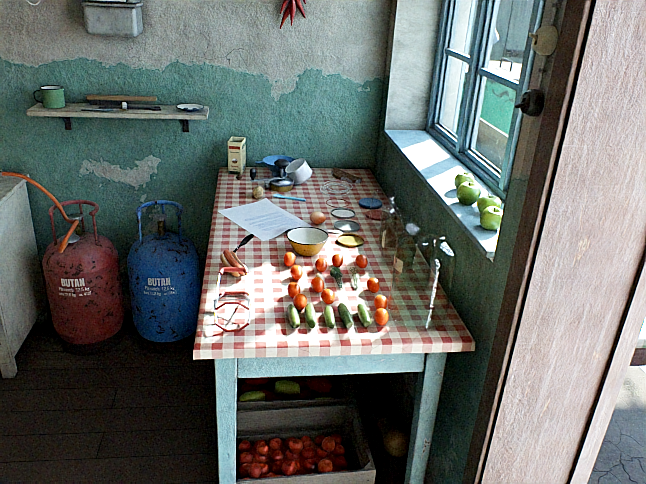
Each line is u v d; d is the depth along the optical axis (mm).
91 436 2027
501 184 1708
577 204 1105
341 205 2145
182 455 1975
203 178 2515
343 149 2540
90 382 2288
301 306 1443
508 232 1274
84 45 2222
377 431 2136
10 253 2244
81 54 2235
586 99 1014
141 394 2243
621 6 950
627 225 1141
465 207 1616
